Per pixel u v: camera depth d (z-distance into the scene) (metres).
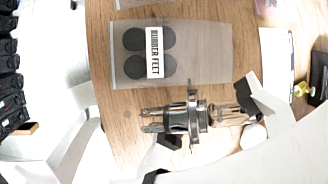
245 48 0.189
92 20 0.157
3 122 0.646
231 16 0.175
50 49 0.898
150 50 0.155
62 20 0.857
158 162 0.111
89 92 1.013
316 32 0.201
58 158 0.454
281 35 0.188
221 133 0.219
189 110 0.088
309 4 0.179
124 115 0.193
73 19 0.872
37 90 0.956
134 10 0.161
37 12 0.786
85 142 0.707
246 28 0.182
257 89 0.065
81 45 0.933
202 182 0.052
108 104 0.187
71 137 0.618
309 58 0.215
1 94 0.623
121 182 0.100
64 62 0.943
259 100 0.061
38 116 1.010
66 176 0.429
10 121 0.737
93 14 0.155
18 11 0.728
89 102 1.031
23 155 1.083
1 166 0.230
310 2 0.177
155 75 0.162
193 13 0.170
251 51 0.192
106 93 0.183
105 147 1.152
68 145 0.546
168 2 0.163
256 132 0.191
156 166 0.110
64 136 0.642
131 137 0.202
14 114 0.806
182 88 0.193
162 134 0.113
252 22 0.180
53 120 1.038
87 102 1.029
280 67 0.203
